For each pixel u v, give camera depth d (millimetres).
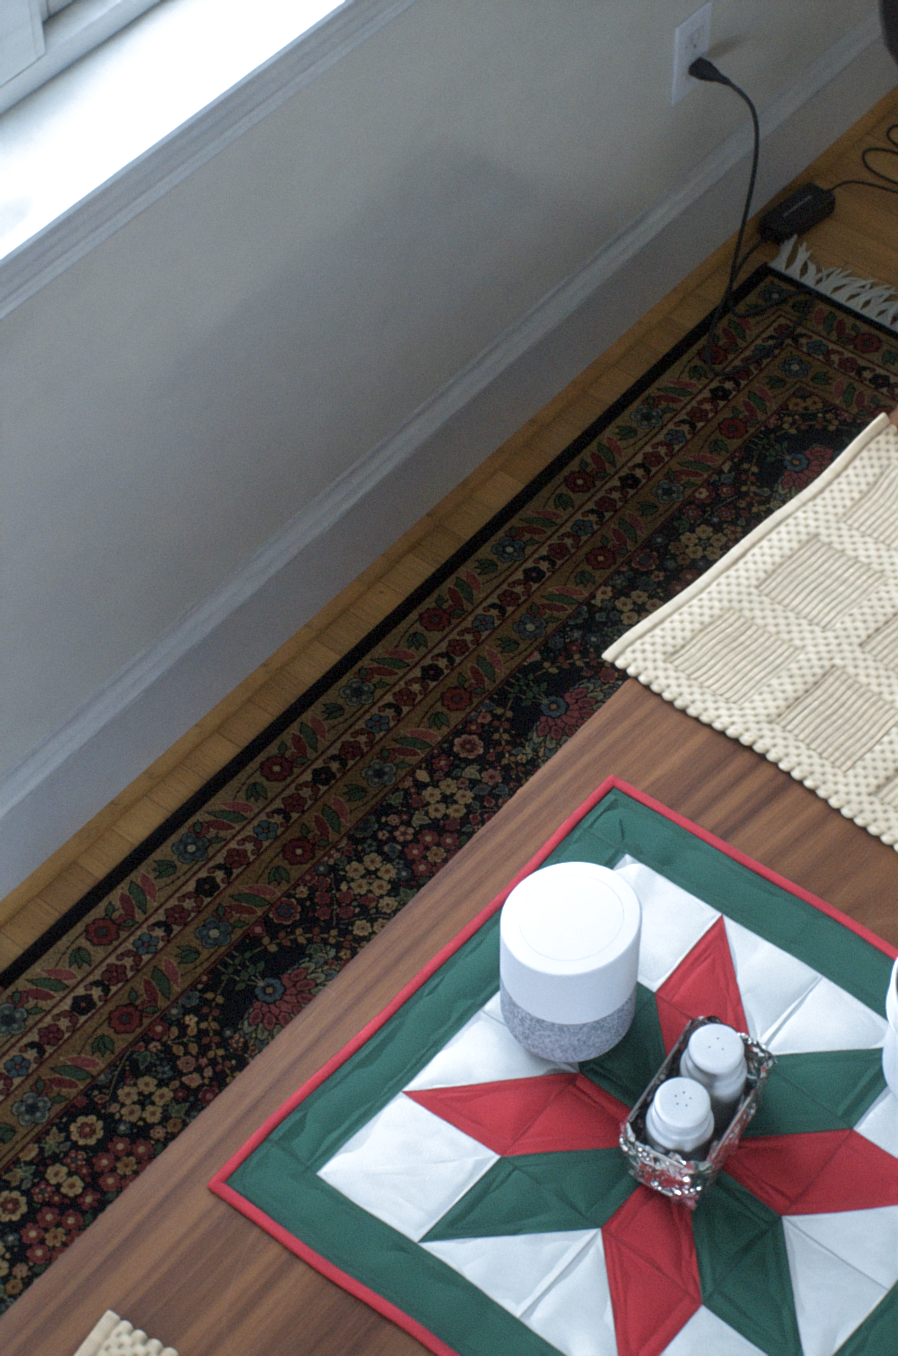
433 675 3139
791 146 3594
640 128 3261
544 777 2127
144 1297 1853
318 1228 1882
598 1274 1861
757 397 3417
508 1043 1974
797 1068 1962
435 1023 1985
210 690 3067
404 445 3157
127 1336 1829
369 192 2842
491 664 3149
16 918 2937
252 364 2827
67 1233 2698
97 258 2520
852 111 3697
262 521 3006
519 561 3248
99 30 2484
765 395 3419
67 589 2758
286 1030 1985
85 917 2932
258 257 2735
